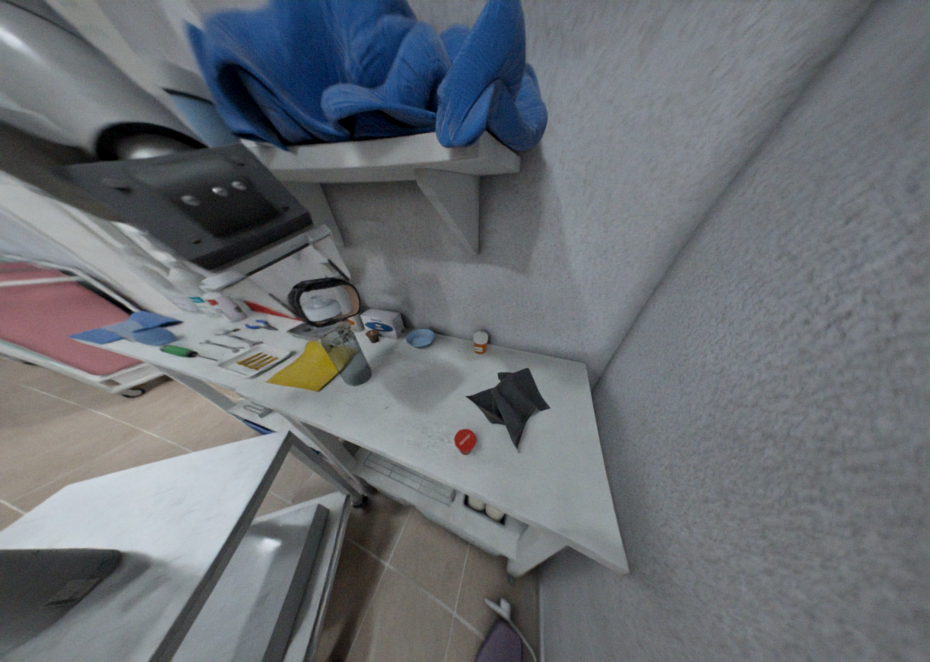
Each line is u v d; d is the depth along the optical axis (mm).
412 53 178
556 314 529
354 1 193
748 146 307
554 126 346
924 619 154
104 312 1603
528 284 509
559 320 535
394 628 793
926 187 182
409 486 840
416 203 493
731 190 318
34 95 173
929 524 153
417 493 842
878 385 171
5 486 1322
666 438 317
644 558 329
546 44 312
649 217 368
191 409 1616
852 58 253
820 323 199
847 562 173
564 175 373
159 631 381
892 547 161
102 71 183
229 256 209
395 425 446
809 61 274
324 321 274
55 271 1477
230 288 214
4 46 168
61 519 515
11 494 1287
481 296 577
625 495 387
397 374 573
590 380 613
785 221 244
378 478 892
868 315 181
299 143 266
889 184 196
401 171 279
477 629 782
